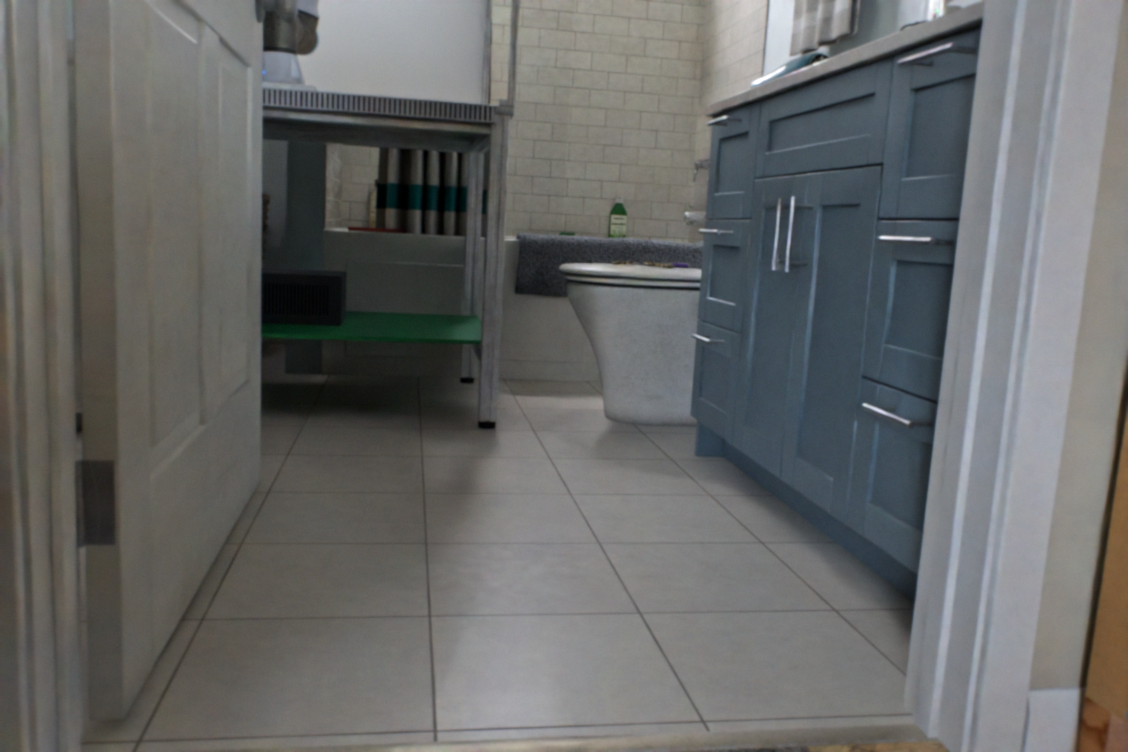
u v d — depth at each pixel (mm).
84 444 943
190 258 1246
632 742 1021
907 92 1368
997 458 976
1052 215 926
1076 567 1011
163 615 1147
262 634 1239
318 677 1132
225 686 1099
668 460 2310
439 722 1046
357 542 1608
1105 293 964
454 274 3290
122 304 945
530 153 4007
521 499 1913
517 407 2874
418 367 3325
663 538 1718
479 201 3161
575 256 3333
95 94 894
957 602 1039
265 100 2282
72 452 896
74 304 2563
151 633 1094
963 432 1018
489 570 1512
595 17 3961
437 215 3412
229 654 1178
